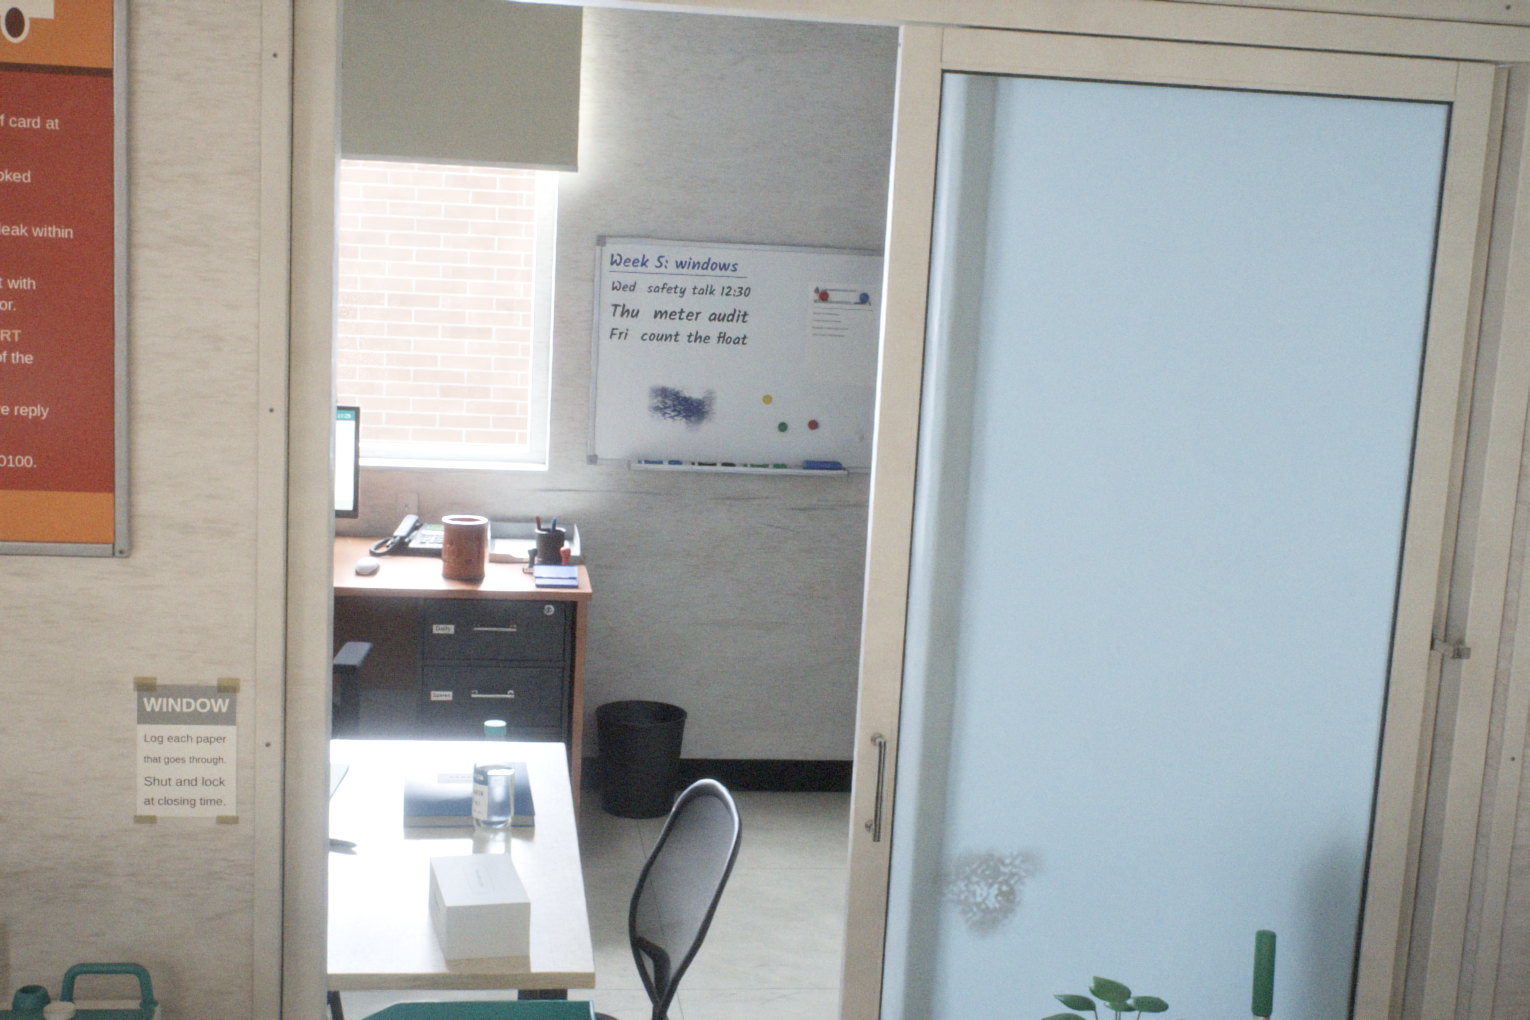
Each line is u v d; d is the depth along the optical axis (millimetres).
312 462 2088
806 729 5901
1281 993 2379
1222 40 2146
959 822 2282
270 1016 2154
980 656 2250
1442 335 2251
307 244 2048
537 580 5047
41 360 1997
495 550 5449
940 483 2208
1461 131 2212
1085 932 2329
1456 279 2242
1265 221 2208
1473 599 2303
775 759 5899
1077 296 2192
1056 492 2229
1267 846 2342
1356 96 2192
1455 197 2225
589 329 5602
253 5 1976
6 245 1973
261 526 2060
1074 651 2265
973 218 2161
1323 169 2207
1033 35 2126
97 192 1976
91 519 2031
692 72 5517
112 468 2025
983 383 2195
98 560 2050
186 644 2078
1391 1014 2436
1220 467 2251
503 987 2603
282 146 1997
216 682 2089
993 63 2125
